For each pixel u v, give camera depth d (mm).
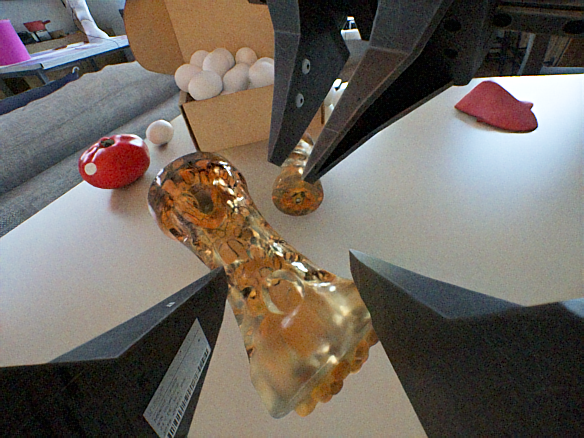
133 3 418
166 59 474
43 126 554
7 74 2058
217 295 92
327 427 157
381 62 89
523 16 78
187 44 485
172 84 904
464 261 230
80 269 284
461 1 75
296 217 303
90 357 50
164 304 72
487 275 217
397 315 66
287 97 114
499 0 78
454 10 79
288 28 109
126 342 54
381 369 176
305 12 104
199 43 488
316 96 132
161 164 450
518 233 245
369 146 404
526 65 1086
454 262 231
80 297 255
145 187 399
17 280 284
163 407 60
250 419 165
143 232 318
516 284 208
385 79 88
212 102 406
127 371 51
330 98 525
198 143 443
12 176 527
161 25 454
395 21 81
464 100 454
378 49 89
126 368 51
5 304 261
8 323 243
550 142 350
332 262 248
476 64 99
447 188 307
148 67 457
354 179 344
